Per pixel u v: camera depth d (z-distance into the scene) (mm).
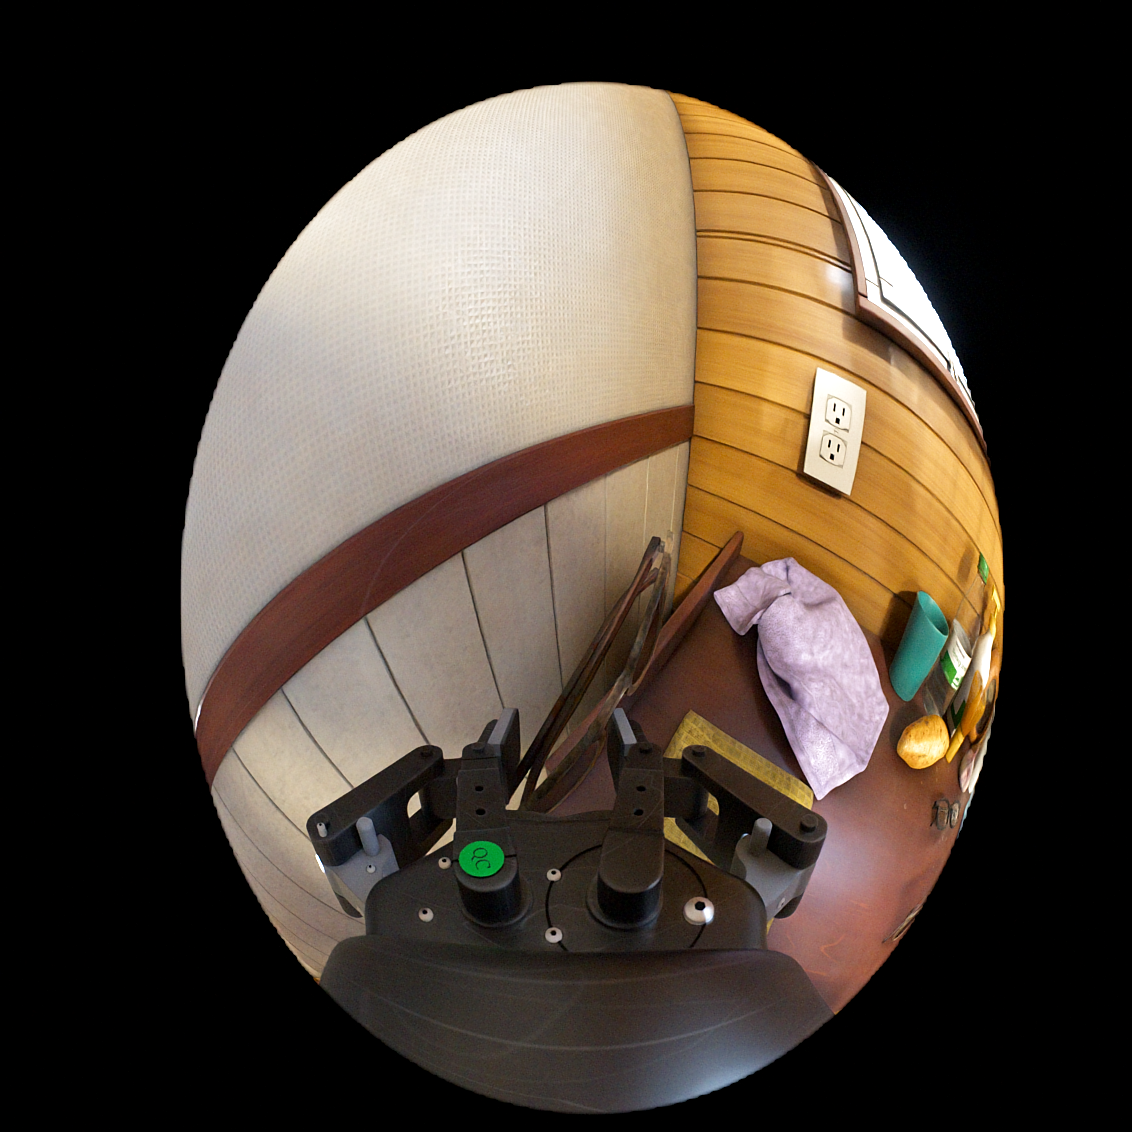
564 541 302
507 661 294
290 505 105
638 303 256
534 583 289
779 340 278
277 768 115
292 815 125
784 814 59
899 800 149
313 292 60
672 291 286
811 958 92
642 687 276
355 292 86
